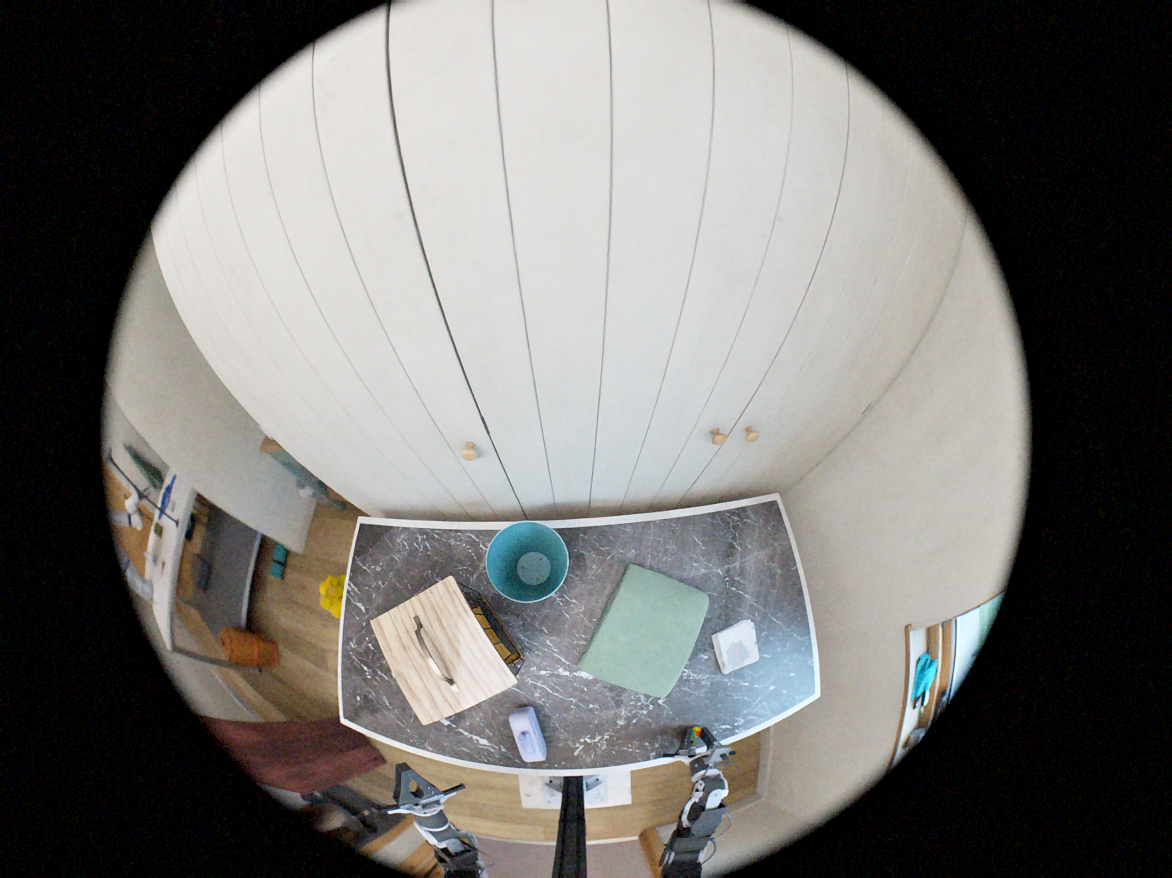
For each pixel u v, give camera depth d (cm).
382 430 49.3
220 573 80.7
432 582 62.0
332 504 151.7
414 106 10.6
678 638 47.8
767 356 38.1
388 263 24.4
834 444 65.2
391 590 59.6
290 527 122.0
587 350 37.7
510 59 8.2
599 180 19.8
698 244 24.9
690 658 48.6
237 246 13.1
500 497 76.1
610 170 19.0
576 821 18.8
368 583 60.0
